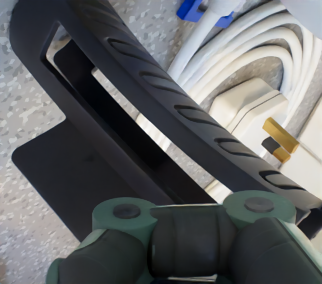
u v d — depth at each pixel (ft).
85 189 0.610
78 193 0.608
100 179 0.616
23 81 0.766
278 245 0.350
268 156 1.690
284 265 0.333
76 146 0.635
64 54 0.753
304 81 1.406
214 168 0.544
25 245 1.076
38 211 1.023
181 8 0.883
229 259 0.377
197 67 1.007
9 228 0.996
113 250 0.351
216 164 0.543
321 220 0.623
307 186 1.779
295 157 1.769
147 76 0.609
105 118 0.710
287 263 0.333
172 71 0.950
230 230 0.379
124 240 0.362
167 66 0.980
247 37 1.055
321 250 1.839
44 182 0.615
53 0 0.635
